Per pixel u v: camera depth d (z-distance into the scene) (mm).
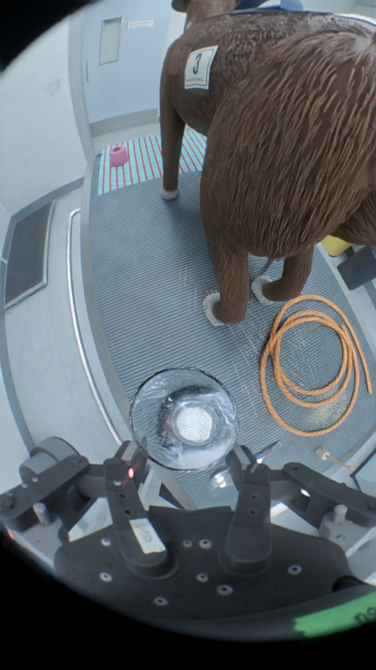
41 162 635
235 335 354
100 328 282
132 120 1507
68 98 362
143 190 394
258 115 57
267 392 336
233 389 321
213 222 147
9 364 567
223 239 167
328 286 461
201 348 328
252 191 85
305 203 73
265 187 78
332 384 369
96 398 252
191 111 147
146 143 457
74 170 968
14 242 738
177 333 323
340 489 50
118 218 352
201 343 331
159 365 296
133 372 277
